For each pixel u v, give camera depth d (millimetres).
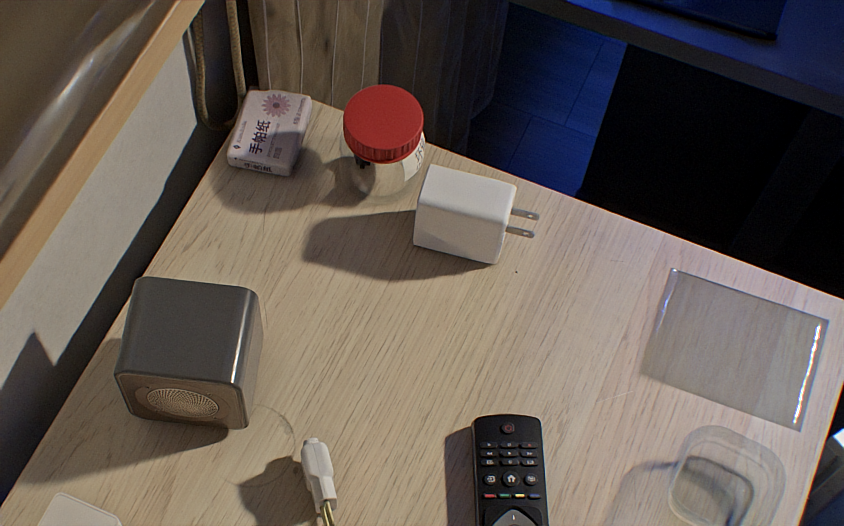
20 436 954
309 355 929
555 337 933
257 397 915
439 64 1284
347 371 923
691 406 906
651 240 969
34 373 931
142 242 1032
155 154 983
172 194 1053
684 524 866
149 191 1002
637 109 1571
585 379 917
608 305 944
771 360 921
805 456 887
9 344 871
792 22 1063
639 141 1623
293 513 874
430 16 1195
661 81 1508
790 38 1056
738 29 1056
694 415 903
